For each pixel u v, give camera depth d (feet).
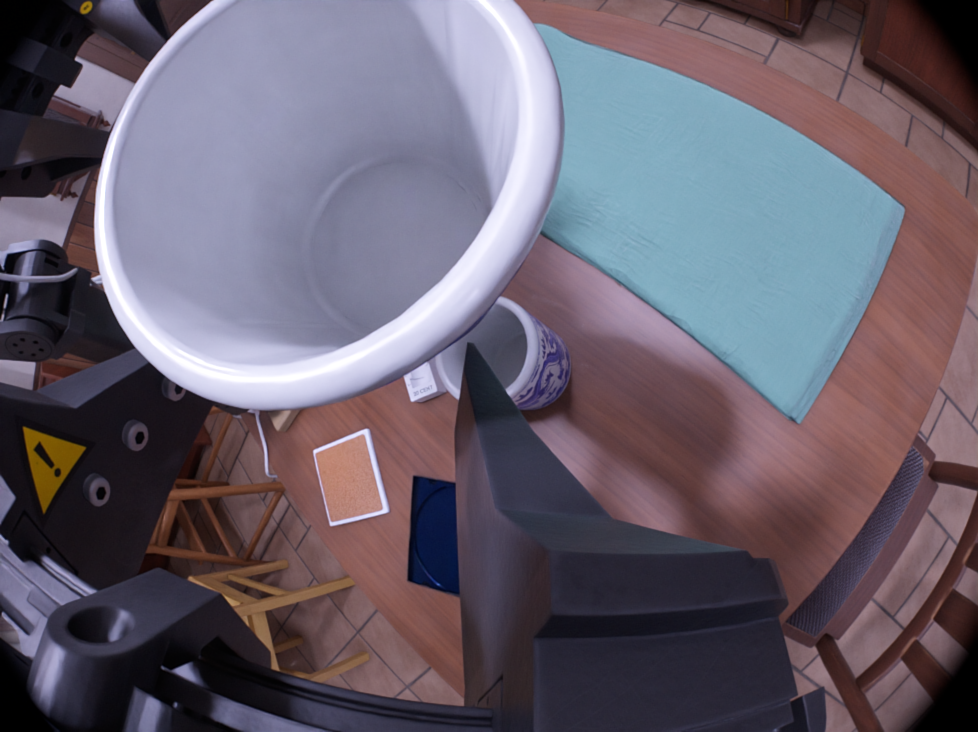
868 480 0.856
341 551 1.616
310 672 4.717
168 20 8.829
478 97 0.264
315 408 1.776
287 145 0.350
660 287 1.206
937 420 2.187
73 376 0.190
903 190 0.854
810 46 2.941
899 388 0.842
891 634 1.974
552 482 0.202
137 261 0.192
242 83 0.240
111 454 0.200
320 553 4.832
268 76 0.253
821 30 2.848
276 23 0.204
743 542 1.009
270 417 1.825
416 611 1.428
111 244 0.173
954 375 2.122
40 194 0.290
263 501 5.440
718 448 1.091
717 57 1.200
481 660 0.185
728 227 1.131
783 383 1.006
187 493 3.539
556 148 0.174
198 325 0.216
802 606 1.494
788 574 0.924
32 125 0.185
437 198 0.483
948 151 2.106
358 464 1.600
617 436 1.227
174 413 0.264
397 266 0.488
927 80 1.821
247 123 0.281
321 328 0.411
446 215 0.485
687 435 1.137
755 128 1.107
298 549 5.014
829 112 0.992
